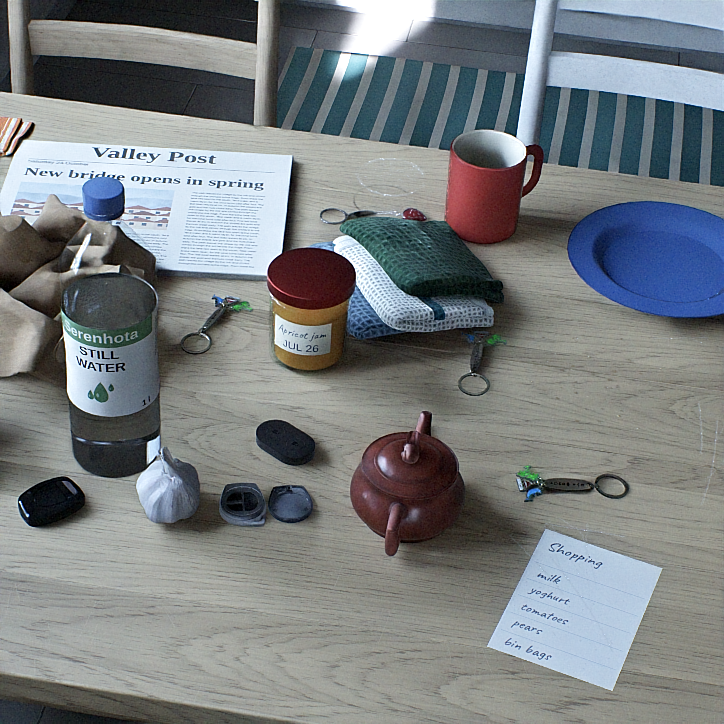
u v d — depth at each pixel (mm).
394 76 3546
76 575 1372
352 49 3642
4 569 1374
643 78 2252
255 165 1862
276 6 2182
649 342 1659
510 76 3570
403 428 1538
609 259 1757
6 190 1797
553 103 3491
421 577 1391
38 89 3438
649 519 1460
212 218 1775
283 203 1804
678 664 1331
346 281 1551
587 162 3314
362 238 1687
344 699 1285
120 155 1863
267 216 1783
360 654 1322
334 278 1553
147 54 2262
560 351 1640
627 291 1694
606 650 1338
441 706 1285
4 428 1509
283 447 1492
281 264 1566
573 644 1341
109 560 1388
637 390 1599
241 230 1760
